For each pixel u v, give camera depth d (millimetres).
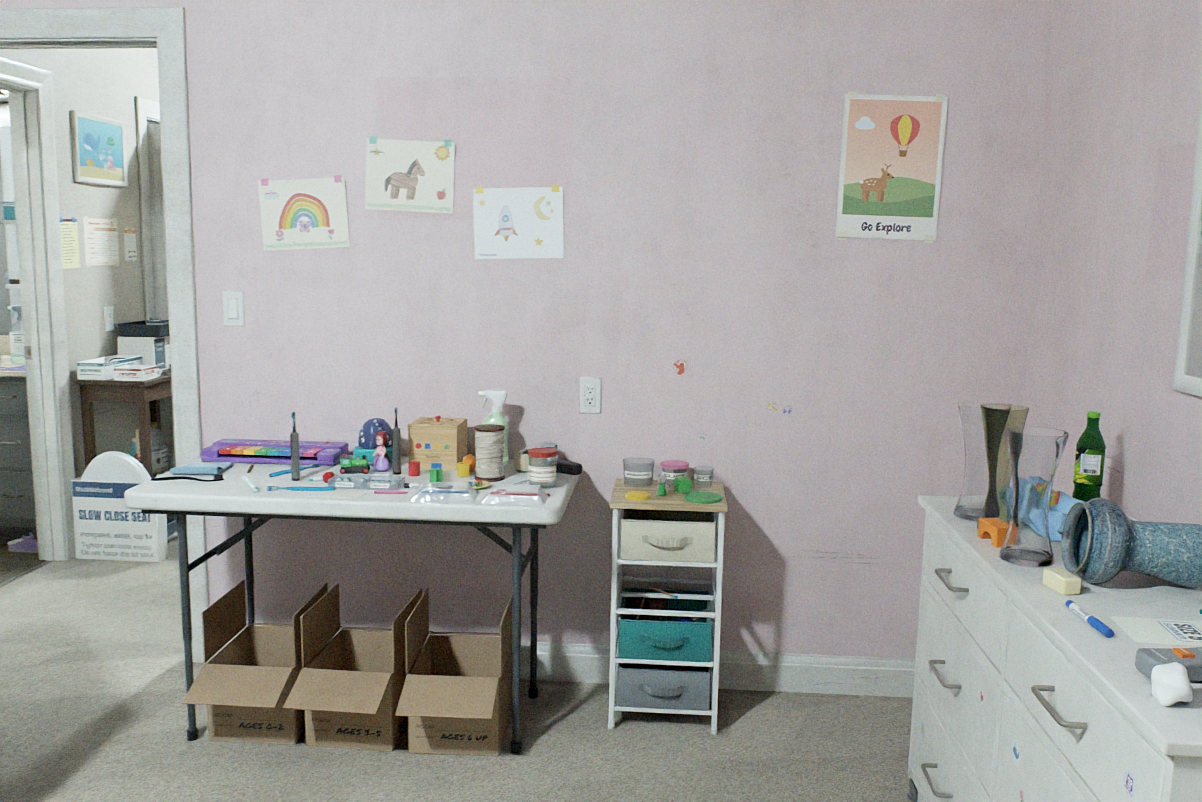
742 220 2994
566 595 3207
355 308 3124
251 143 3074
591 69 2964
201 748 2757
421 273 3092
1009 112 2890
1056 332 2762
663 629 2861
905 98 2905
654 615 3050
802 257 2996
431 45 2989
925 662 2366
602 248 3038
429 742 2746
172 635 3557
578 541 3178
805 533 3118
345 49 3011
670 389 3085
